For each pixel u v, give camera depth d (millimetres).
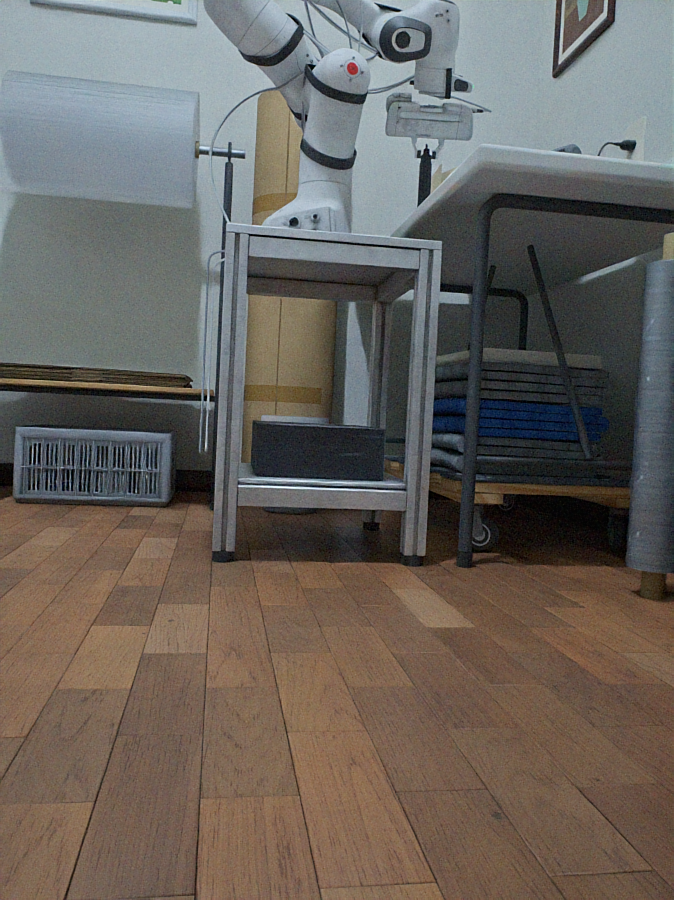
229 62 2384
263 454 1401
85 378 1924
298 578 1235
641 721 703
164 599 1058
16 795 516
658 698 765
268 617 992
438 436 1838
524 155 1256
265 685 747
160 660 804
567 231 1636
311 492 1348
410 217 1690
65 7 2300
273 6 1442
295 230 1320
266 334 2166
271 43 1446
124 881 429
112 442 1982
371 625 979
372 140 2467
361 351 2494
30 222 2313
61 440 1961
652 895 441
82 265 2342
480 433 1662
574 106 2279
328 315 2207
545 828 508
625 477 1904
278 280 1726
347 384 2492
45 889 419
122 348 2373
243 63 2391
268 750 604
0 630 880
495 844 486
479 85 2515
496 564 1442
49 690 706
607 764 610
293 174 2133
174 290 2390
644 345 1208
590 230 1618
